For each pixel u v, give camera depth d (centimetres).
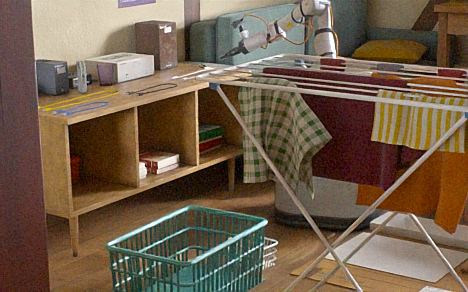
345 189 439.0
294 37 578.1
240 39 533.9
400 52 598.7
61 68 441.6
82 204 416.8
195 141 469.7
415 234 431.6
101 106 416.4
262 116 313.3
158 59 499.1
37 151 213.0
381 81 306.8
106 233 447.8
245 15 537.2
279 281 388.8
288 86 308.8
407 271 394.4
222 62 536.6
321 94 293.4
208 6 560.0
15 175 208.7
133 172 437.7
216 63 539.5
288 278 391.6
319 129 302.4
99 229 453.4
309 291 373.0
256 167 315.0
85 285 388.1
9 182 207.6
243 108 325.0
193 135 469.7
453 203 303.9
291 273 395.1
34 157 212.5
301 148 303.9
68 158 400.4
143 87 457.2
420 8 652.0
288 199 449.3
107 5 492.2
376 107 290.9
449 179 303.2
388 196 320.8
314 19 594.3
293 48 578.6
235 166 554.7
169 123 476.8
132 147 434.9
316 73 320.2
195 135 468.9
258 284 386.1
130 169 438.4
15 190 209.2
